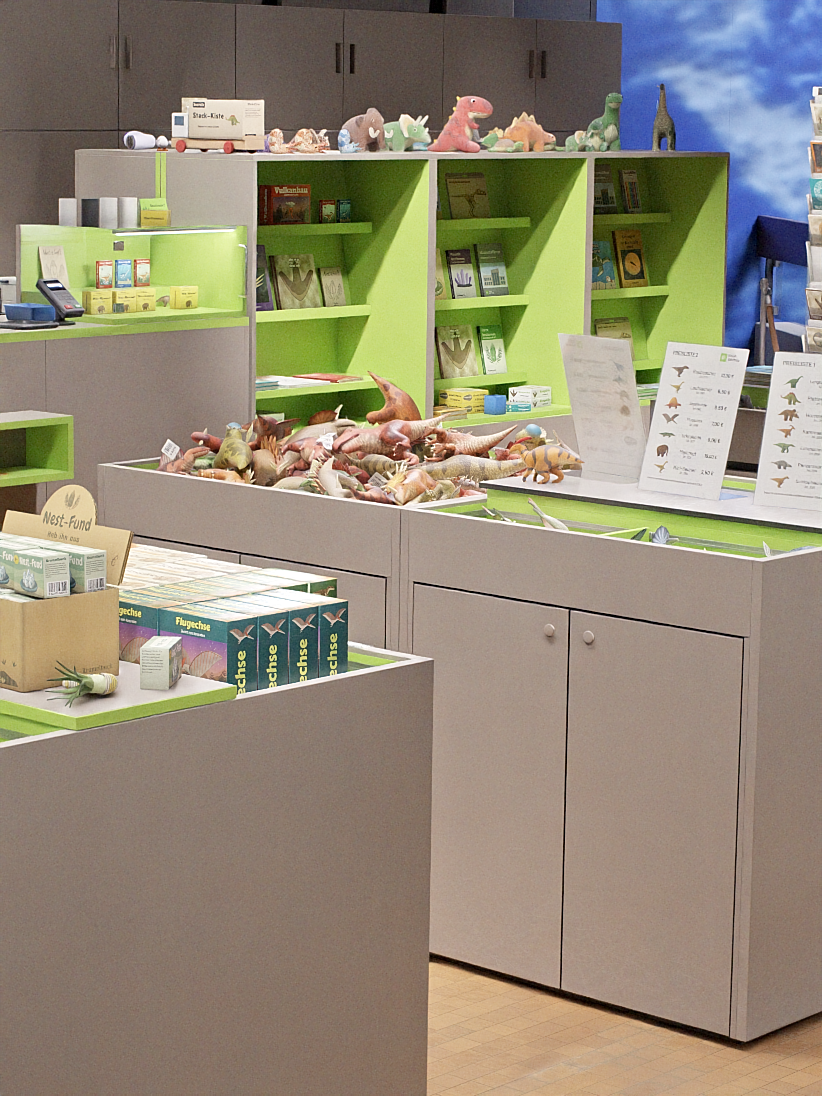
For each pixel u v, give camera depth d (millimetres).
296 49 12074
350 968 3954
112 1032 3624
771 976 5085
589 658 5194
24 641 3641
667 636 5067
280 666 3816
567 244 10746
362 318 10279
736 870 5020
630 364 5591
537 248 10848
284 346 10170
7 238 11017
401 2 13426
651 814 5136
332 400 10390
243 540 5786
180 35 11567
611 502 5414
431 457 6185
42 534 3869
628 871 5187
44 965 3522
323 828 3878
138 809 3612
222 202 9454
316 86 12191
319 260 10207
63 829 3519
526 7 14689
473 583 5371
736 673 4973
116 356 8987
